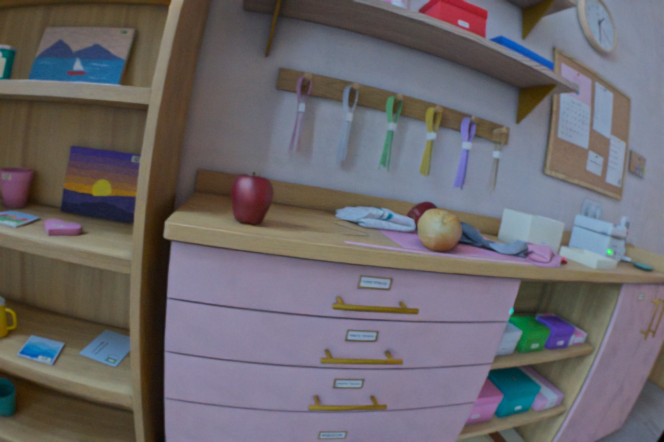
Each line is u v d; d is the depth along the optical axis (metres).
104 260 0.660
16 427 0.769
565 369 1.009
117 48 0.857
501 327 0.760
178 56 0.685
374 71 1.018
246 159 1.012
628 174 1.247
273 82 0.987
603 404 0.951
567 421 0.915
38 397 0.949
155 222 0.759
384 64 1.018
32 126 0.881
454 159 1.096
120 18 0.870
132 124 0.929
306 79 0.917
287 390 0.705
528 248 0.823
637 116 1.211
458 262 0.685
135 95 0.619
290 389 0.705
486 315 0.745
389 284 0.692
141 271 0.673
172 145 0.822
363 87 1.004
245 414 0.703
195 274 0.640
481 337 0.754
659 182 1.309
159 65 0.615
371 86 1.008
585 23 1.053
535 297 1.232
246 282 0.655
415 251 0.693
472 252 0.776
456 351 0.749
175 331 0.652
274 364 0.697
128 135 0.932
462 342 0.747
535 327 0.893
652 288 0.881
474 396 0.789
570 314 1.060
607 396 0.945
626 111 1.179
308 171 1.041
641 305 0.880
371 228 0.877
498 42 0.901
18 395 0.911
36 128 0.884
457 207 1.124
